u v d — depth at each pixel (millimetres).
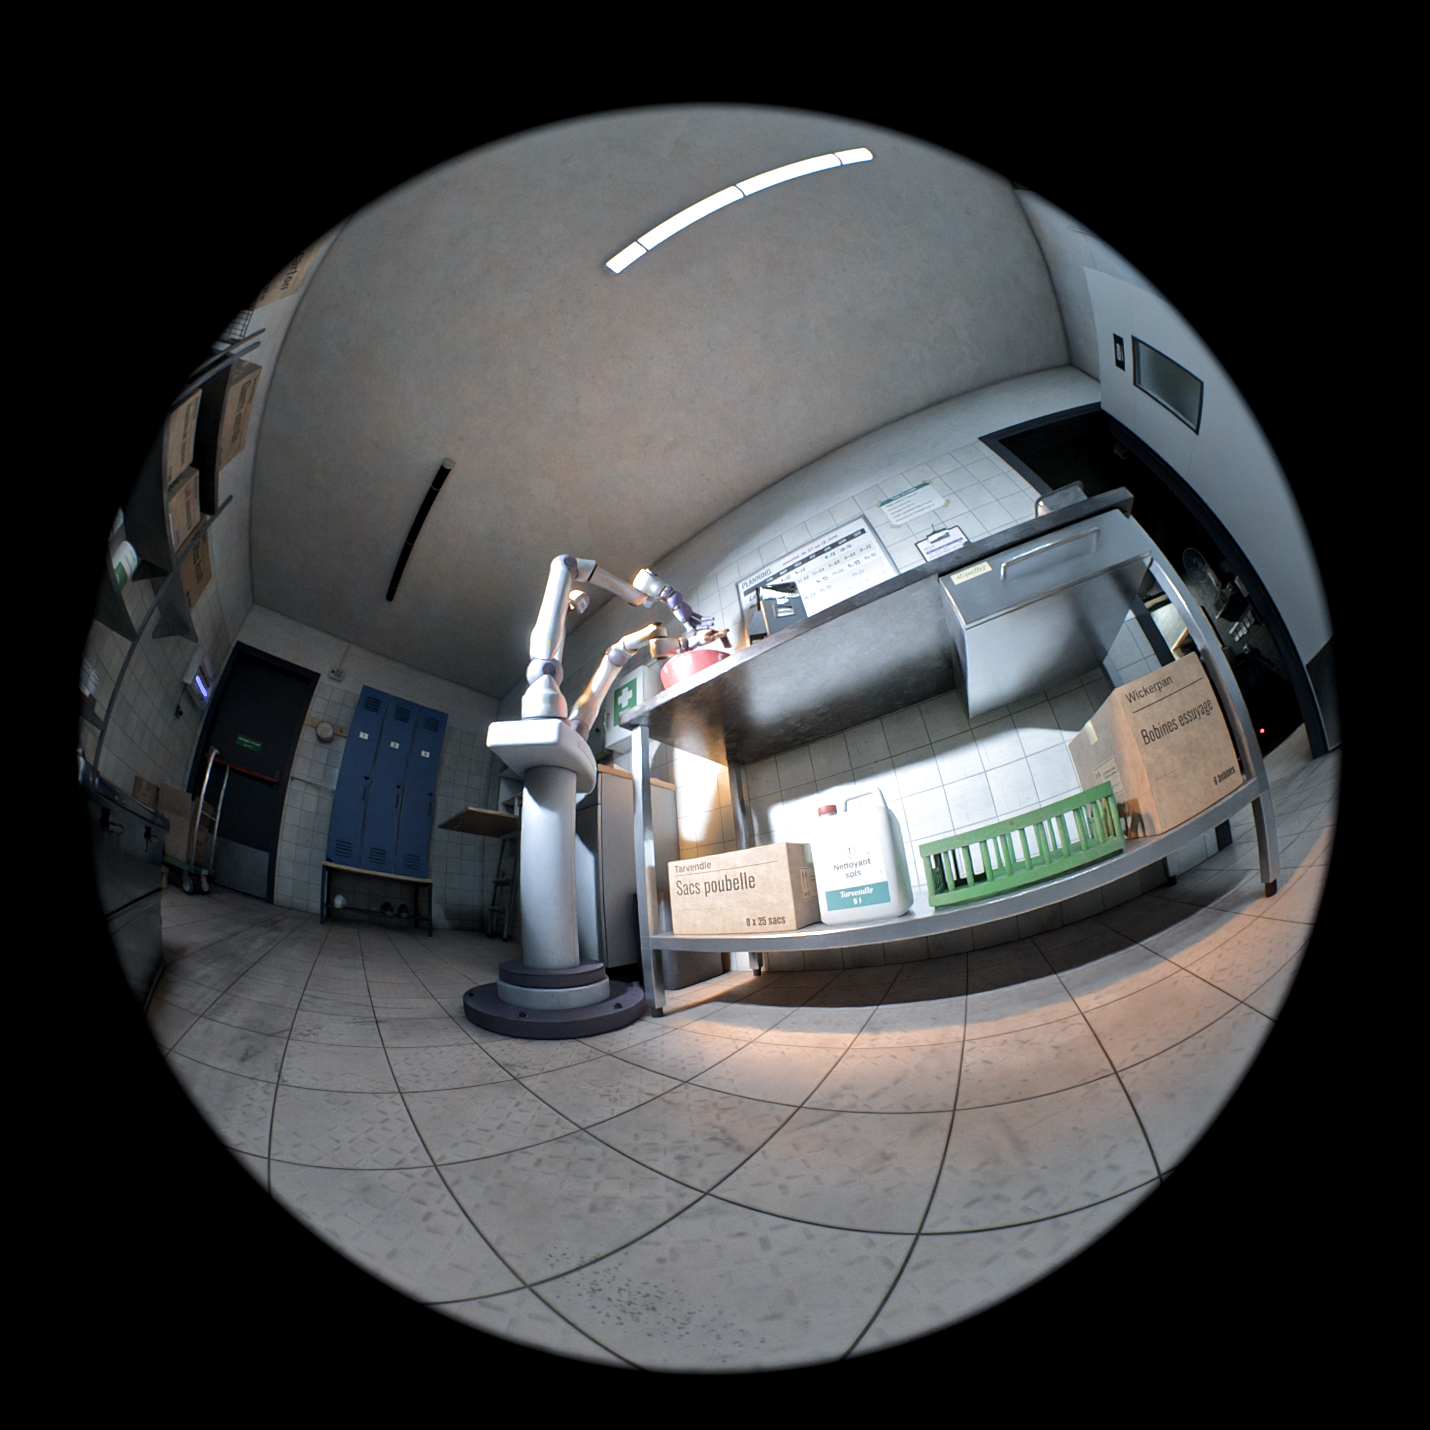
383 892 2284
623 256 644
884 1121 257
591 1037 651
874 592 715
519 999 713
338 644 2424
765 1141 270
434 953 1434
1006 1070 254
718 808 1624
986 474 1142
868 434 1637
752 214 463
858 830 695
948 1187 111
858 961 1069
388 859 2128
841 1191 156
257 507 927
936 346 1017
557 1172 193
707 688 990
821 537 1655
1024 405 992
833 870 706
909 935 535
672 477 1930
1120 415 545
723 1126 313
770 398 1477
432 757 2717
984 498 1141
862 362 1218
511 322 853
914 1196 117
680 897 924
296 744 1923
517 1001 711
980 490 1157
